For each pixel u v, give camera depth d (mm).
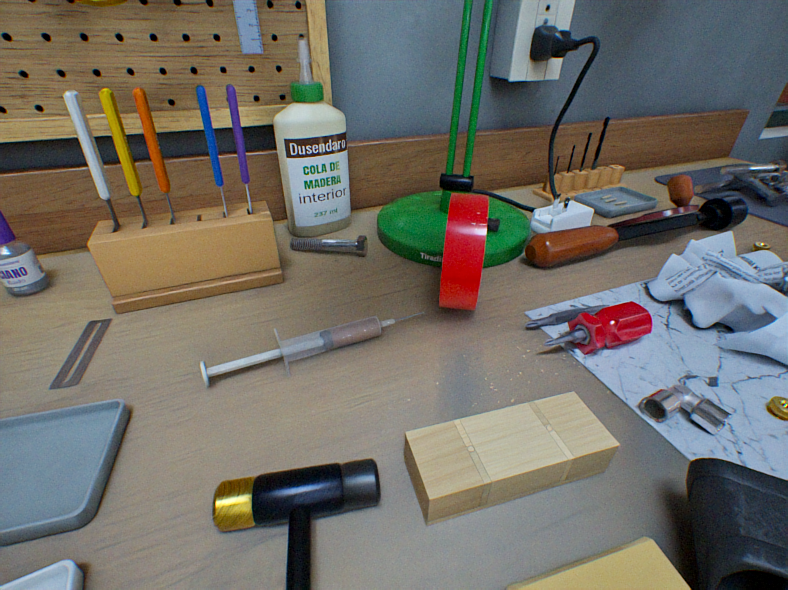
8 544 176
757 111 724
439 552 176
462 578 168
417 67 458
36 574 157
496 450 192
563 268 386
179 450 217
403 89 465
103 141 384
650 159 658
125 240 297
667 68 595
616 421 236
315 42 383
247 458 213
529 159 564
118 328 303
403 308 328
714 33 594
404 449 208
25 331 299
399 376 265
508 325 311
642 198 529
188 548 176
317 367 271
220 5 346
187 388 254
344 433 227
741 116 687
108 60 337
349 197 444
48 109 339
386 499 196
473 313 324
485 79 497
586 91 562
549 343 269
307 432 227
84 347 285
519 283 362
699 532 158
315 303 333
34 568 169
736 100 688
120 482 201
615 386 257
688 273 314
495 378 264
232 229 323
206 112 286
